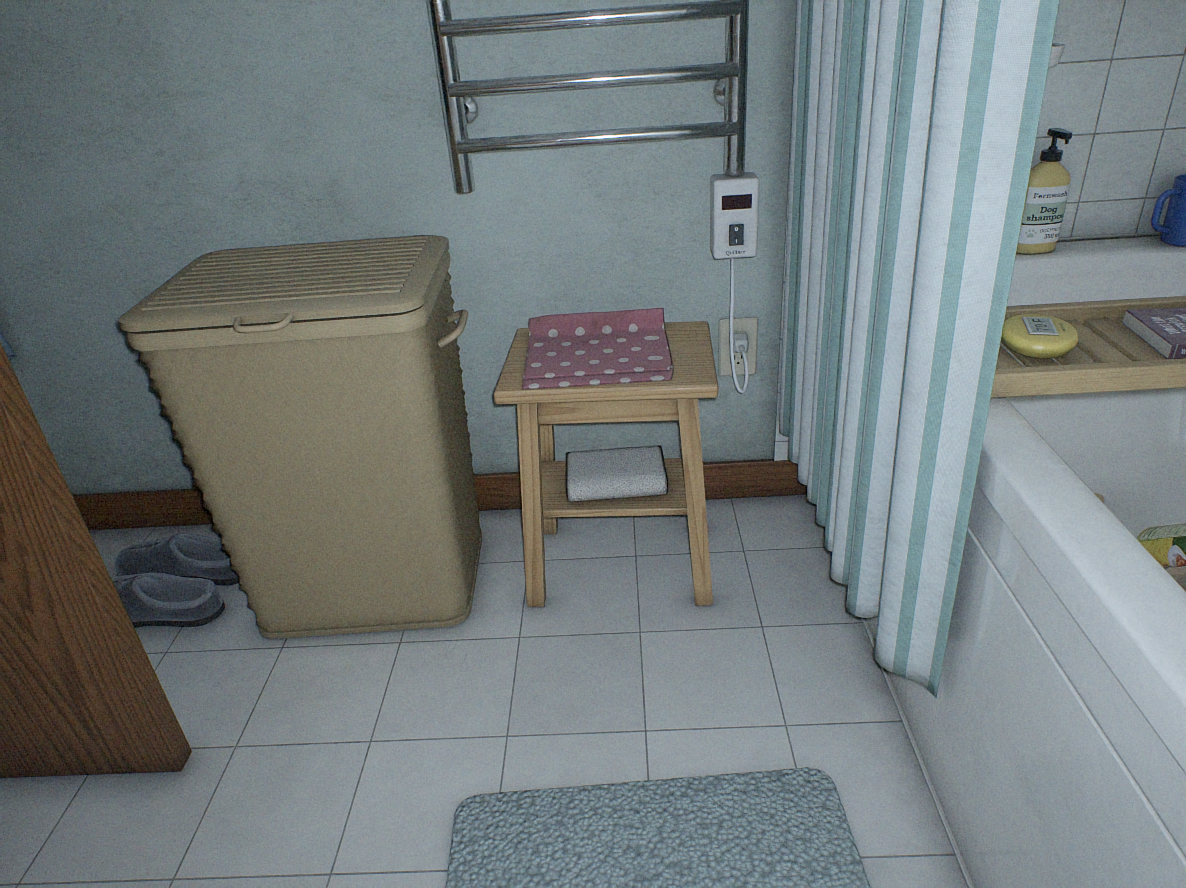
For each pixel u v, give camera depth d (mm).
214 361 1103
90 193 1364
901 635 976
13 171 1347
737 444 1599
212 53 1255
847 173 1010
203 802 1110
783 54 1250
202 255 1310
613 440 1597
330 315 1068
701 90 1276
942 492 867
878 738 1128
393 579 1318
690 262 1416
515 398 1194
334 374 1121
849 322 1039
